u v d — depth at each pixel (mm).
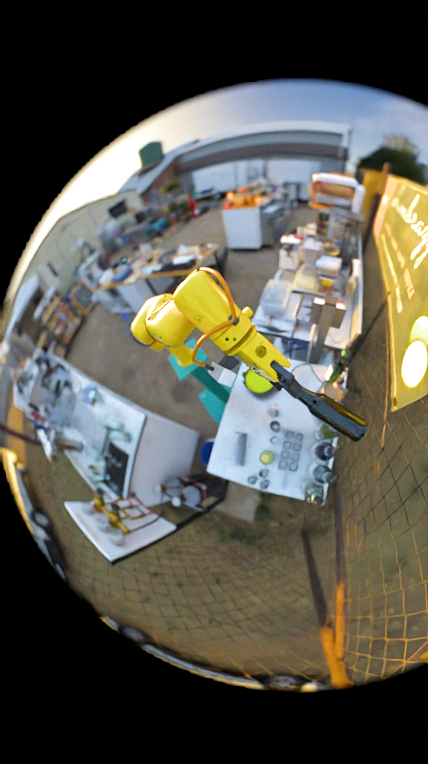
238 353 303
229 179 4139
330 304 668
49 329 1082
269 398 881
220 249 2876
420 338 379
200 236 3227
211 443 1444
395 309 549
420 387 358
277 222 2321
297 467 768
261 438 807
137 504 594
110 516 323
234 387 891
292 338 1028
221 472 733
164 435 983
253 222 2201
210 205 4375
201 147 2603
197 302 221
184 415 1661
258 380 846
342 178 864
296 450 796
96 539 182
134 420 756
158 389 1740
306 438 819
